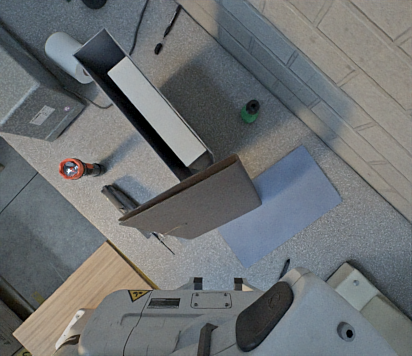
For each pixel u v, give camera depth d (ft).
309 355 0.273
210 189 1.379
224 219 2.085
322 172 2.266
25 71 1.686
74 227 5.326
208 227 2.116
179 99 2.303
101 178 2.324
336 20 1.161
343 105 1.641
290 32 1.466
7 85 1.687
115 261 2.466
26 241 5.350
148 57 2.307
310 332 0.279
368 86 1.339
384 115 1.423
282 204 2.275
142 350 0.456
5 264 5.364
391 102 1.306
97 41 1.307
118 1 2.310
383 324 1.827
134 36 2.286
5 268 5.364
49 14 2.324
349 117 1.697
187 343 0.478
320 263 2.285
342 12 1.105
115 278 2.467
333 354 0.278
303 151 2.268
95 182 2.325
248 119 2.148
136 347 0.459
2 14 2.334
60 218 5.331
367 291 2.082
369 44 1.130
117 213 2.323
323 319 0.286
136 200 2.318
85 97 2.184
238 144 2.294
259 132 2.289
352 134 1.839
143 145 2.313
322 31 1.277
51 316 2.483
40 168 2.336
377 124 1.533
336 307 0.293
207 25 2.217
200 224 1.936
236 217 2.191
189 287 0.764
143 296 0.643
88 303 2.474
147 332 0.497
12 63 1.686
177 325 0.534
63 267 5.337
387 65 1.146
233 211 1.976
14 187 5.348
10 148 5.345
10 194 5.351
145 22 2.305
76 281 2.476
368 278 2.276
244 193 1.690
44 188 5.334
